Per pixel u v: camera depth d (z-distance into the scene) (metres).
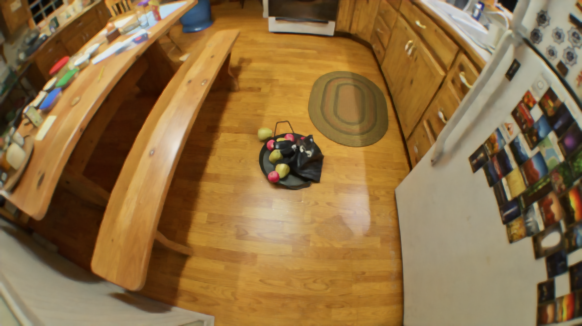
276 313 0.934
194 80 1.118
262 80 1.813
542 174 0.290
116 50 0.845
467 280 0.516
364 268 1.058
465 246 0.570
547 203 0.266
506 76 0.395
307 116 1.596
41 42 1.020
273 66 1.934
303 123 1.558
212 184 1.287
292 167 1.318
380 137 1.510
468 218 0.581
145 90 1.665
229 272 1.030
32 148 0.499
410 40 1.209
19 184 0.406
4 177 0.351
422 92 1.133
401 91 1.424
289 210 1.221
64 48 1.426
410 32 1.185
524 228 0.333
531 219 0.313
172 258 1.042
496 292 0.374
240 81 1.804
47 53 1.170
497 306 0.349
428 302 0.697
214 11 2.875
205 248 1.087
